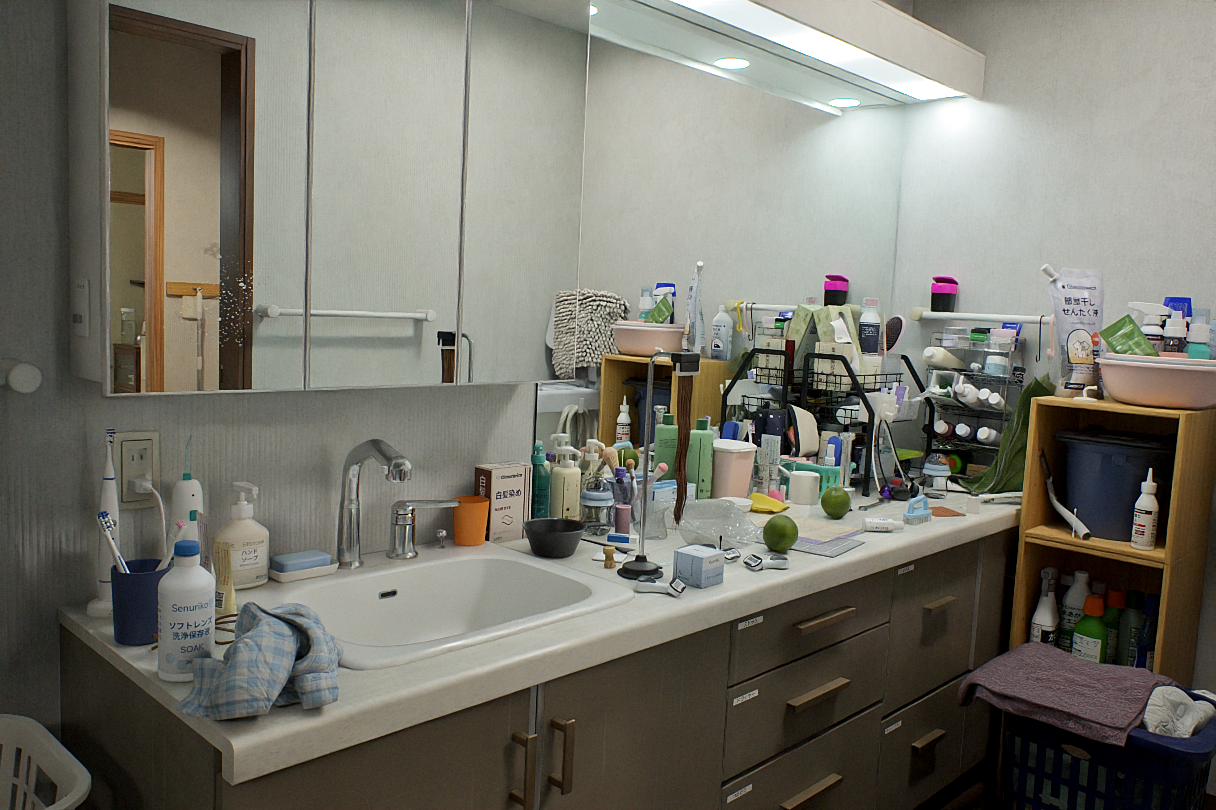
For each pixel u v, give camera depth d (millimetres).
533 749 1349
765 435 2520
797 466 2584
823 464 2605
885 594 2133
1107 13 2640
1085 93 2687
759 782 1845
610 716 1514
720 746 1739
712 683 1701
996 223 2873
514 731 1369
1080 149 2702
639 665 1552
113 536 1400
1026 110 2800
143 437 1486
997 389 2890
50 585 1420
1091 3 2667
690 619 1583
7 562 1376
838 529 2187
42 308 1374
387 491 1822
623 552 1894
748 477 2443
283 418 1655
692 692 1661
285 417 1658
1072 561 2745
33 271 1361
